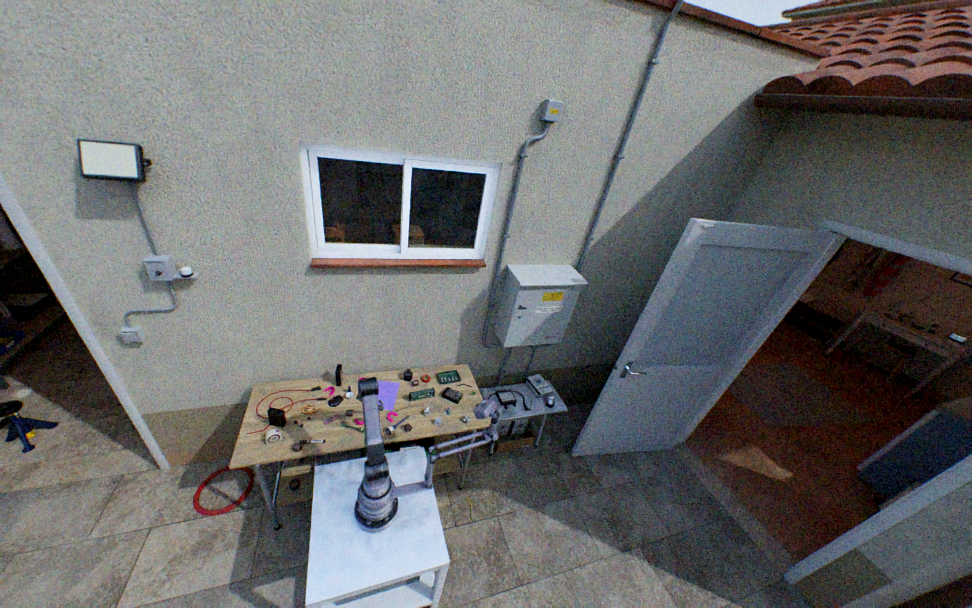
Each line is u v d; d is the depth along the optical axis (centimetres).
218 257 162.1
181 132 132.8
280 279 176.6
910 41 210.1
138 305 164.0
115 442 235.9
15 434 226.6
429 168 170.4
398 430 189.6
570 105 169.0
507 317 217.0
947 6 279.9
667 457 289.9
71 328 322.9
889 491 283.2
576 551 216.8
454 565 201.2
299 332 197.4
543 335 229.2
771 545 237.4
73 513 197.2
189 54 121.4
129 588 173.1
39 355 290.6
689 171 211.9
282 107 137.3
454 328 229.4
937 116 134.3
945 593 154.2
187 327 176.9
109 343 170.2
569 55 156.3
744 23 168.2
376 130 151.2
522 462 266.5
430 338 228.3
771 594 211.2
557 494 247.8
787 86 183.8
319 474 170.6
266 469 234.3
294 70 132.0
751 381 401.0
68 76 116.2
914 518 168.1
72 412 250.4
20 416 221.4
